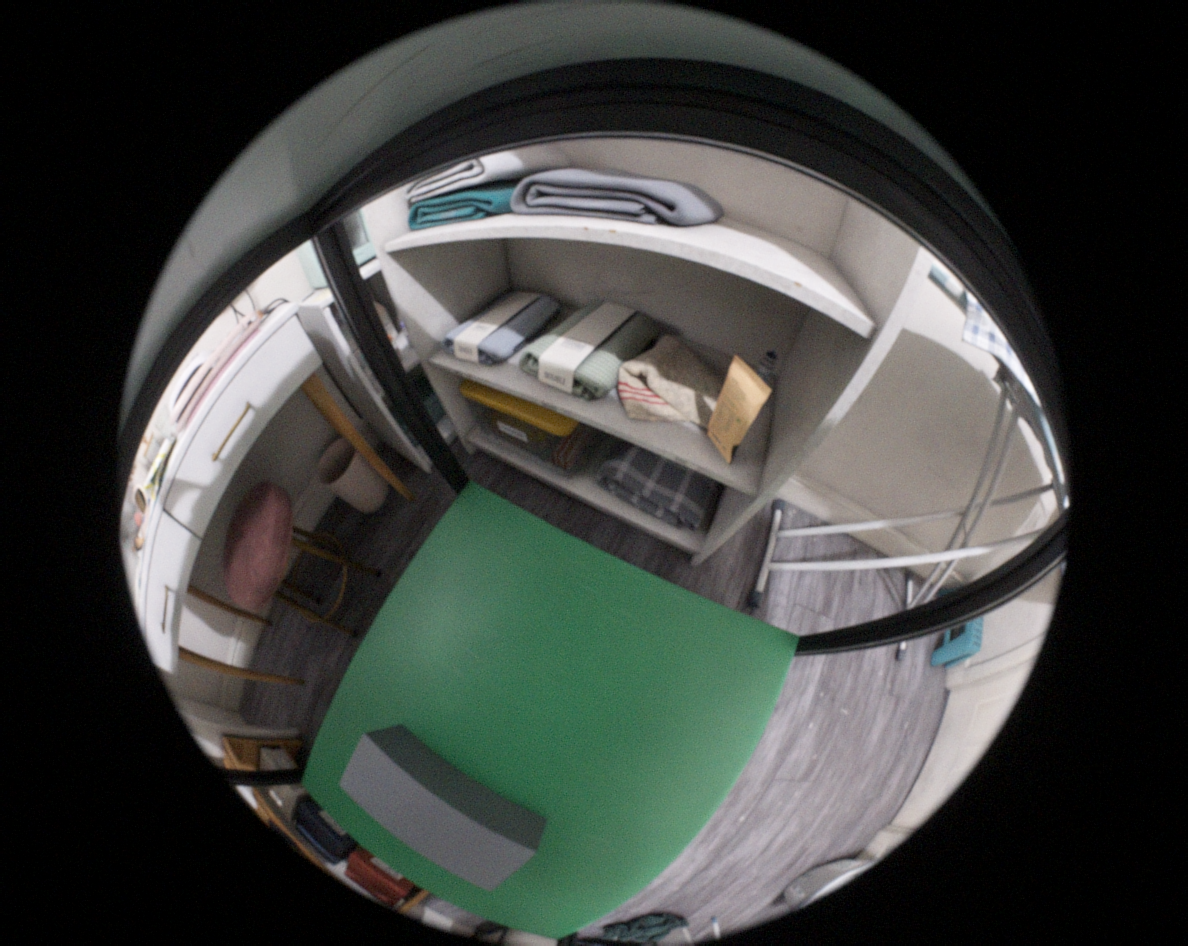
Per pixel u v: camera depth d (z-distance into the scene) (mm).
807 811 297
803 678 592
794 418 394
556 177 253
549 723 414
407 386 413
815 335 378
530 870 186
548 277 719
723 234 273
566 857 223
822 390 303
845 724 466
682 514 709
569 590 554
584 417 539
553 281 724
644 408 530
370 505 852
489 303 751
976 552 229
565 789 334
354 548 808
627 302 683
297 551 760
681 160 329
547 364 537
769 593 746
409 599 528
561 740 395
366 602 715
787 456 372
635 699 440
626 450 784
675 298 611
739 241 260
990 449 175
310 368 386
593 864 210
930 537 576
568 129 61
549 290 756
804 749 458
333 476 785
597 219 280
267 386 302
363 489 792
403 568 786
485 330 616
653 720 416
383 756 247
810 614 696
